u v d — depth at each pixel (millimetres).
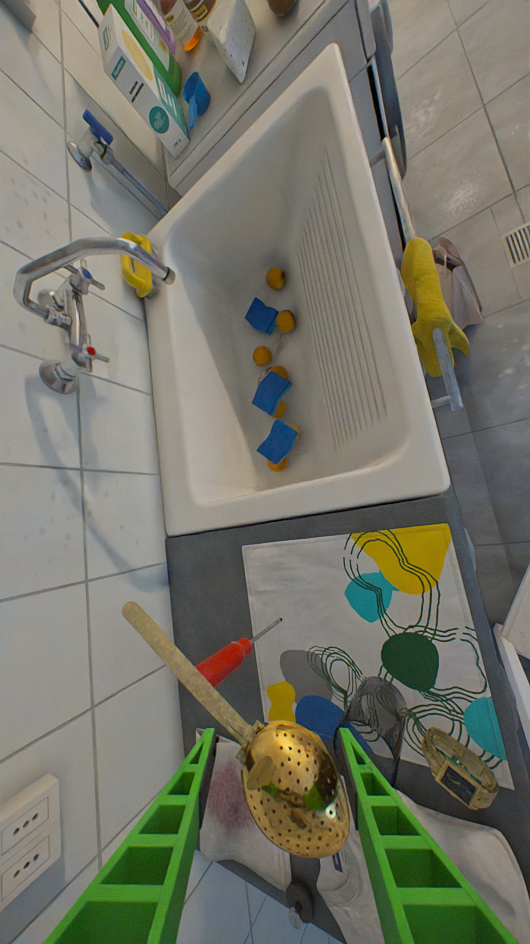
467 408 1100
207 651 574
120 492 599
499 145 1093
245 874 499
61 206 625
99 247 389
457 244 1148
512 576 1003
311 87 518
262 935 657
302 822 125
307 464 769
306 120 552
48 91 659
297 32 582
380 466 421
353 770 114
